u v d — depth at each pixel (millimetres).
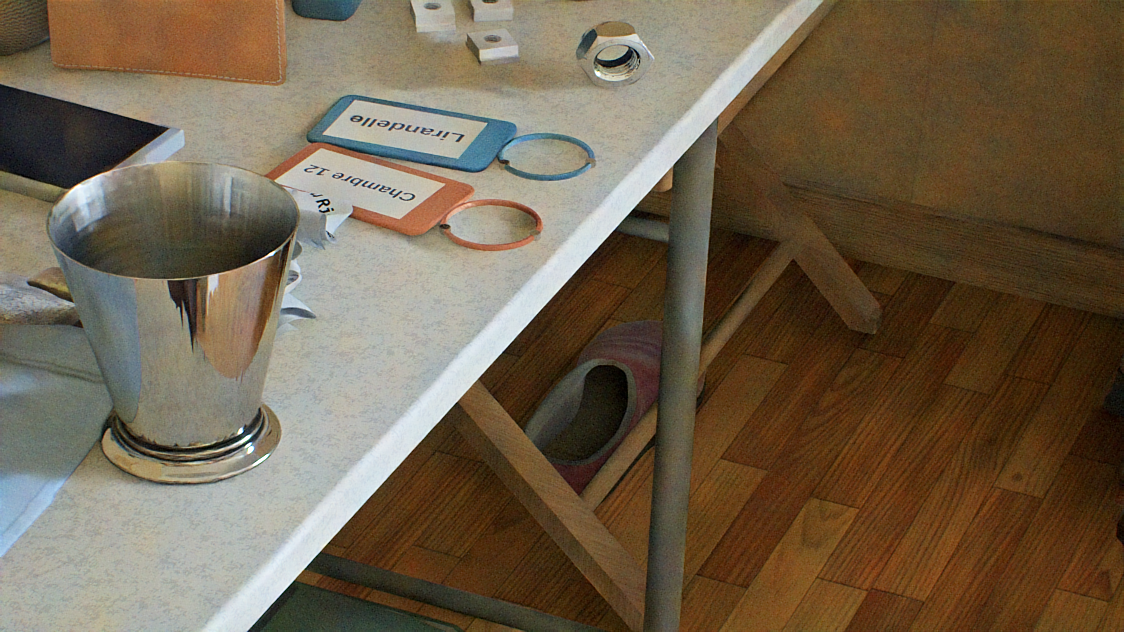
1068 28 2186
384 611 1655
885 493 2103
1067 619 1978
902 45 2256
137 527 957
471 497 2084
